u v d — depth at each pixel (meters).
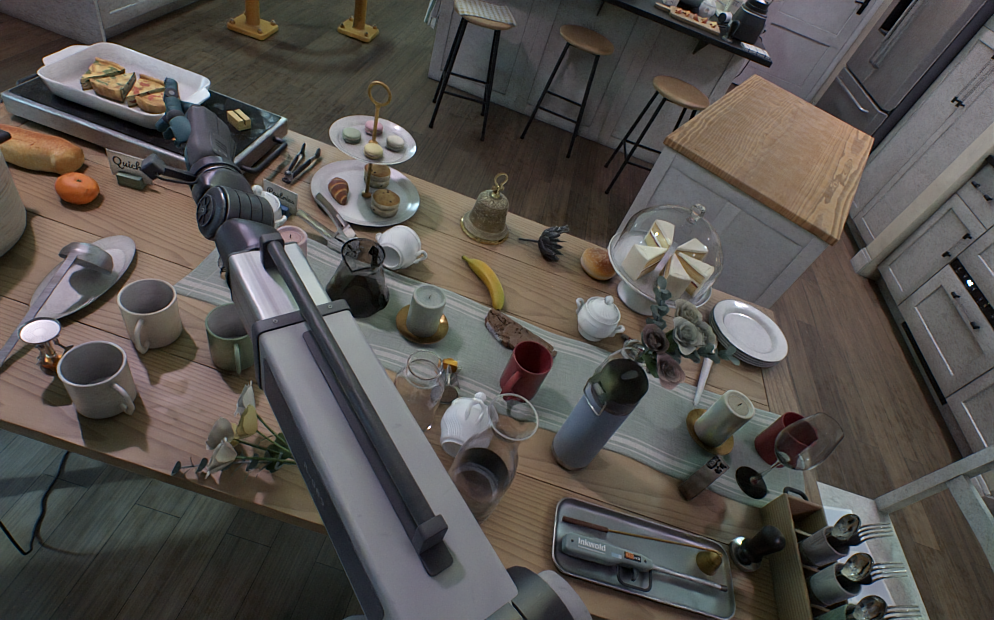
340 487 0.425
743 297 1.922
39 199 1.060
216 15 3.329
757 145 1.984
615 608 0.848
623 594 0.866
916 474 2.359
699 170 1.798
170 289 0.906
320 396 0.475
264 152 1.328
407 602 0.382
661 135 3.559
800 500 1.008
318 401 0.471
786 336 2.779
